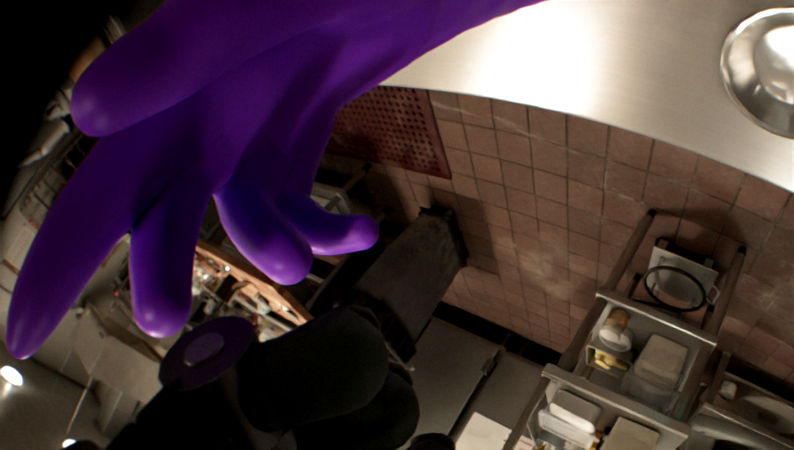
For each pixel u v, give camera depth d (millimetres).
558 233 1892
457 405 2902
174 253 76
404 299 1956
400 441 74
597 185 1512
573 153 1408
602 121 288
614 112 275
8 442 1376
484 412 2920
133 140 52
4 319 1941
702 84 224
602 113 280
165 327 75
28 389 2137
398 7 89
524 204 1798
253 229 105
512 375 3021
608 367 1651
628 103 262
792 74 188
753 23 159
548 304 2564
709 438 2109
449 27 129
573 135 1328
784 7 140
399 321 1992
